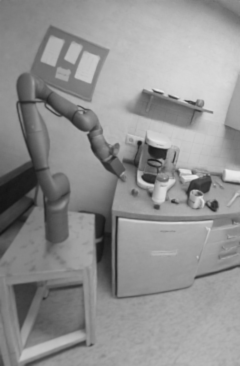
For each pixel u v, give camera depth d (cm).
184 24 125.8
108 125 91.4
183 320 32.2
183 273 57.5
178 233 61.2
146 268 46.1
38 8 52.6
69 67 73.3
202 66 135.6
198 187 87.0
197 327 29.9
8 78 42.0
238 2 135.8
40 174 24.0
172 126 119.4
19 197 26.3
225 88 148.2
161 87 115.9
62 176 32.0
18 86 23.7
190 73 129.5
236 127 128.4
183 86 126.1
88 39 81.9
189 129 127.4
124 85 99.6
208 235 71.1
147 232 52.1
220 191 107.3
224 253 80.4
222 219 81.3
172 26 120.0
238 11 149.6
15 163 40.6
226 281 72.1
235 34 155.0
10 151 39.5
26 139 23.9
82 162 75.9
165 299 42.7
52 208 23.9
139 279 41.6
